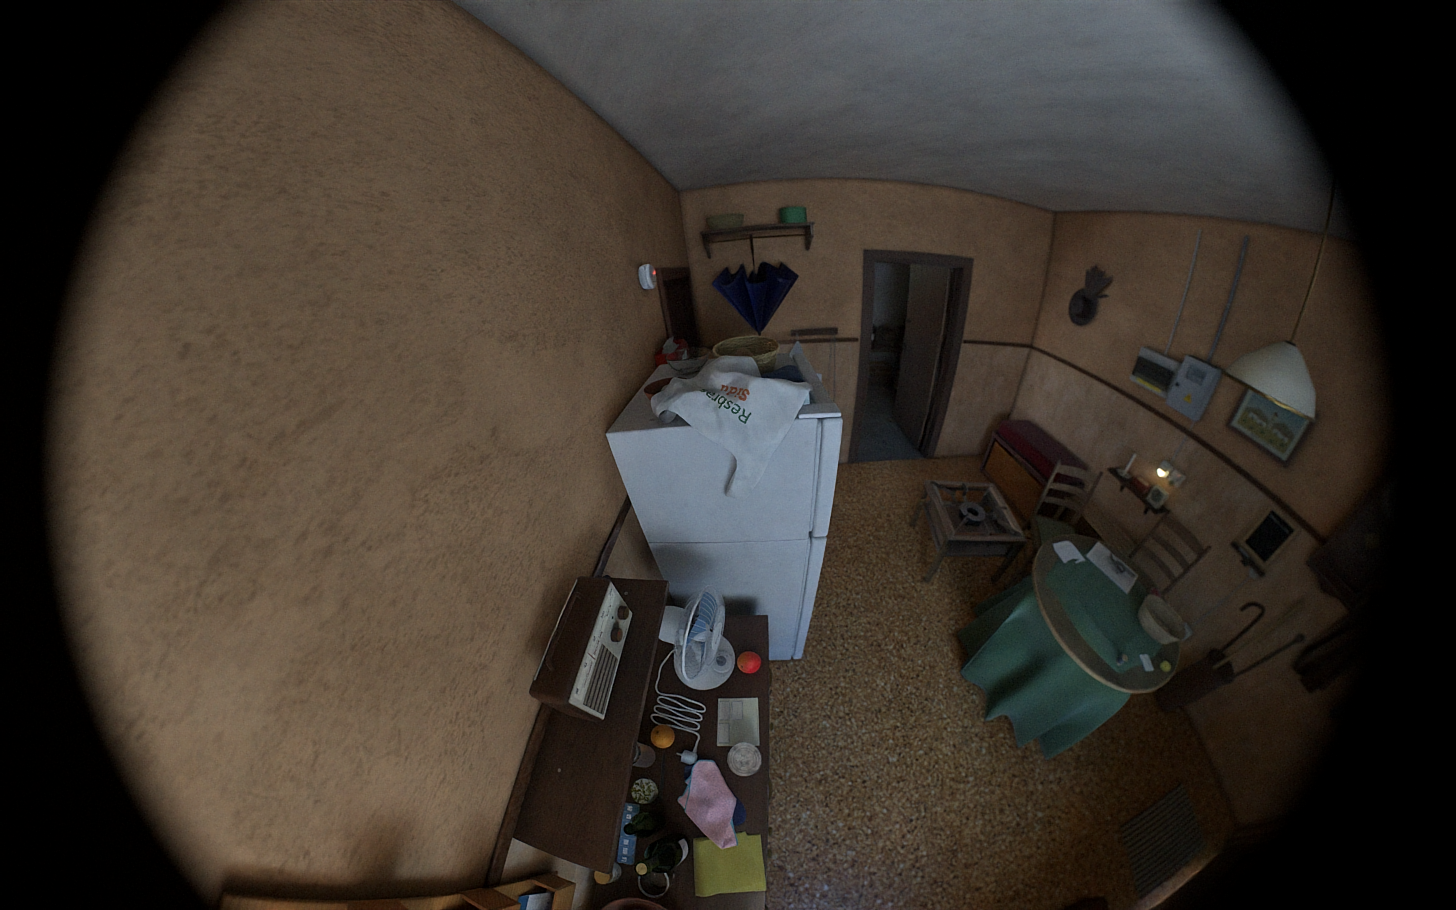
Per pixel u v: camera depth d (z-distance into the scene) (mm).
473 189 332
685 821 525
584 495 736
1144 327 960
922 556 2035
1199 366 605
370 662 196
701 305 2332
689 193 1821
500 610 423
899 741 1112
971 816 702
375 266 216
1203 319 542
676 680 879
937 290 2281
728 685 852
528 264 507
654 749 697
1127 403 1203
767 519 895
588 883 362
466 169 305
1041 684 825
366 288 212
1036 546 1399
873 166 1364
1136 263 879
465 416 391
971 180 1290
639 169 1068
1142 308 939
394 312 256
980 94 457
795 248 2010
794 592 1125
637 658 576
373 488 242
